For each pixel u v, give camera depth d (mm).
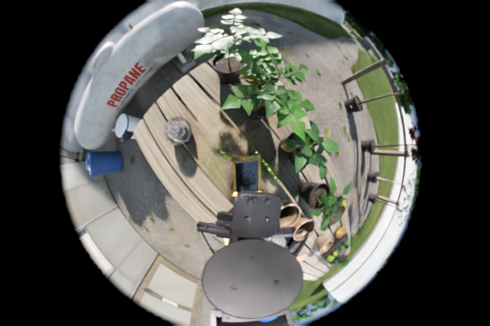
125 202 1085
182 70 990
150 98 1046
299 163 227
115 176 1046
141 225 1127
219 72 288
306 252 464
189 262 1223
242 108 386
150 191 1120
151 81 1022
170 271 994
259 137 397
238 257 50
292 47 1130
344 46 1207
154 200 1130
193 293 789
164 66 1020
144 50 369
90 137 359
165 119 380
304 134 203
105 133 599
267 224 90
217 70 276
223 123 385
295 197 422
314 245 464
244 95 214
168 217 1157
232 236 128
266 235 88
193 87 367
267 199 97
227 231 151
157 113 361
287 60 1142
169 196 1144
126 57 278
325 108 1222
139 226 1124
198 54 143
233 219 91
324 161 256
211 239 1215
